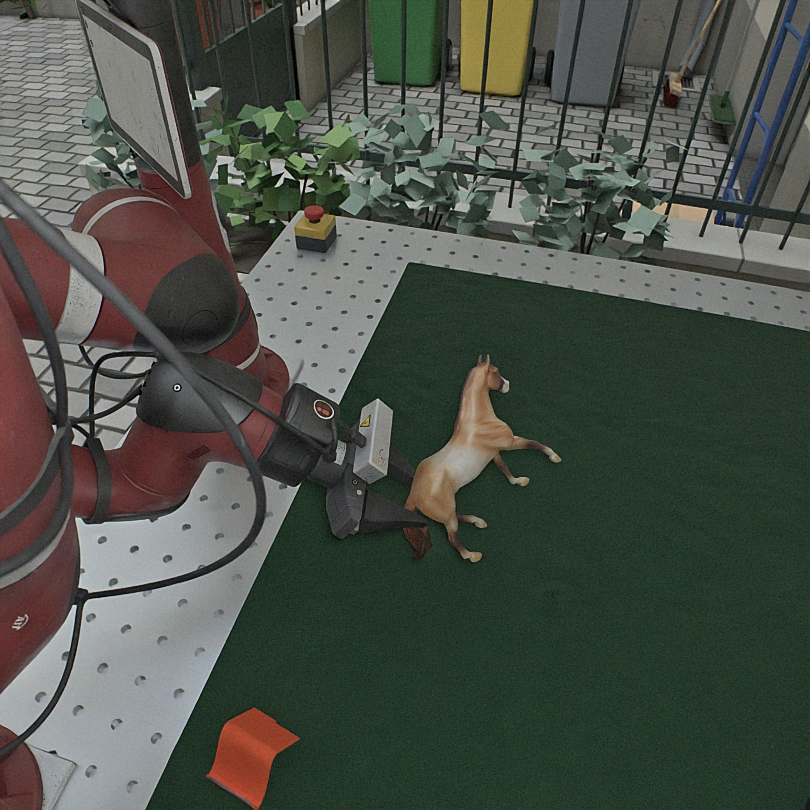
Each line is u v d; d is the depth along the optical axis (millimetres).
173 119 639
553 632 782
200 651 773
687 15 4057
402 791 658
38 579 397
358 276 1308
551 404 1056
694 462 972
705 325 1206
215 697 724
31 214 186
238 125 1737
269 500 919
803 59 1731
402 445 992
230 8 2808
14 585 378
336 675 744
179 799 649
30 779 640
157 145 704
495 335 1179
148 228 689
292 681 738
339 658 758
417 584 827
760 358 1142
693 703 721
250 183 1691
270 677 741
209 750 683
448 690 733
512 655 762
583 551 863
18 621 413
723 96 3476
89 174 1850
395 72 3954
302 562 848
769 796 651
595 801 651
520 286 1287
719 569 843
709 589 823
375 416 667
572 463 969
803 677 740
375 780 665
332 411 644
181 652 761
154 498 653
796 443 1000
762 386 1090
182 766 671
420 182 1599
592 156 1571
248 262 1927
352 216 2097
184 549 861
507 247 1389
